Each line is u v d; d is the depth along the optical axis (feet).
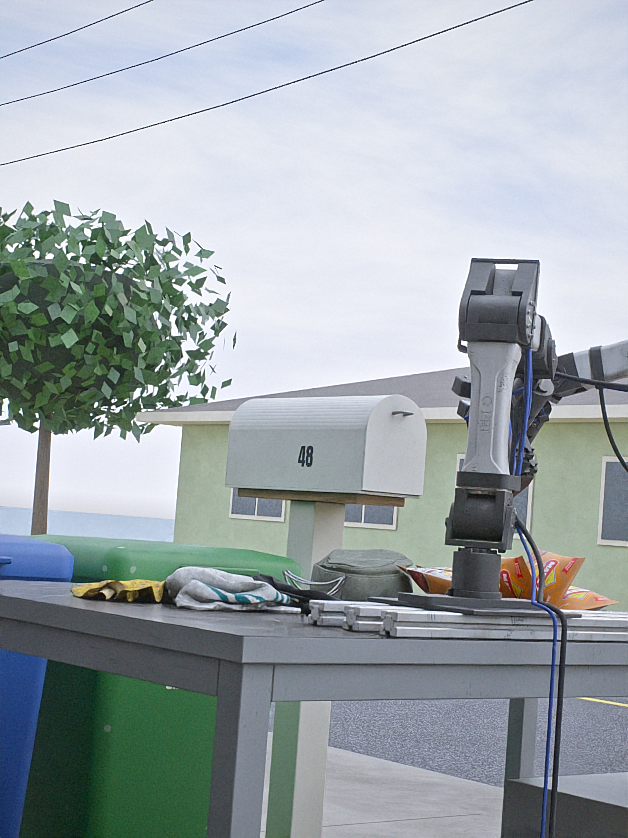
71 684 9.954
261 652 5.618
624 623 6.918
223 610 7.019
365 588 8.577
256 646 5.604
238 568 10.159
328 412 11.241
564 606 8.673
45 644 6.681
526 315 6.738
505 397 6.761
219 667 5.717
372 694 5.988
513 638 6.481
